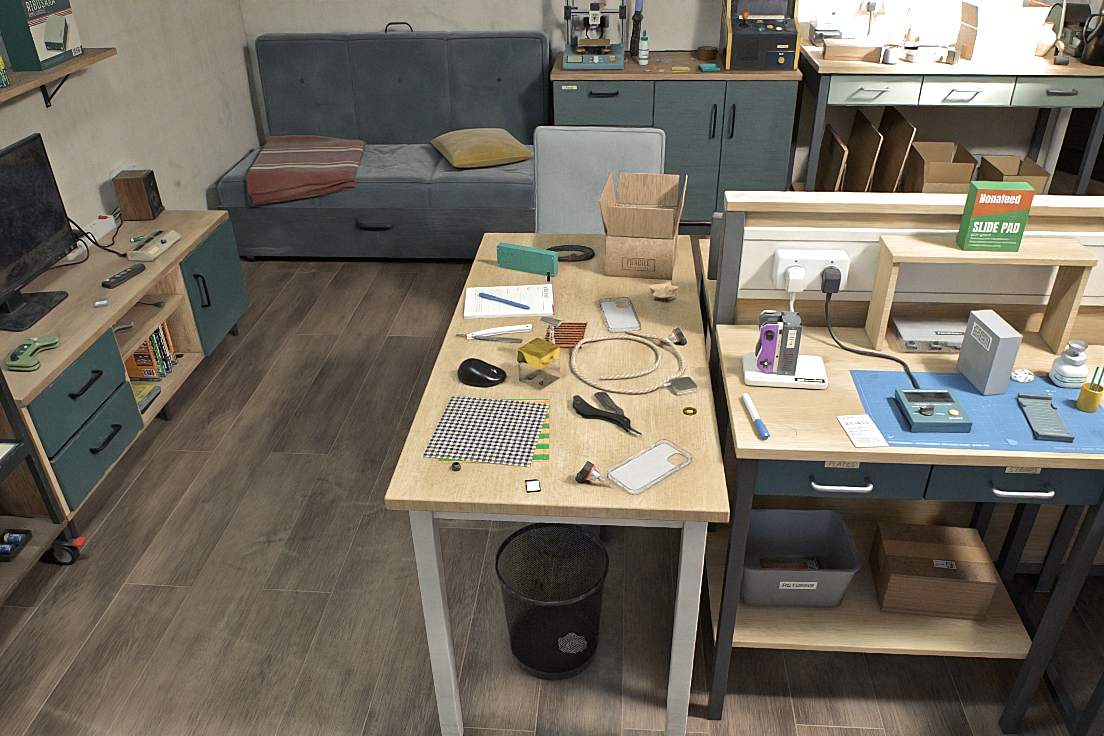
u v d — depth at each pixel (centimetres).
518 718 190.7
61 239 268.2
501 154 381.2
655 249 208.6
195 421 293.5
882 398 158.4
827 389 161.5
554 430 158.9
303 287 382.1
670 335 183.5
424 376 315.5
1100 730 165.4
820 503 210.1
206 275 305.7
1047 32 363.6
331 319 355.4
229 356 331.1
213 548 239.5
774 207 169.8
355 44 412.0
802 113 431.3
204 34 390.8
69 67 264.5
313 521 248.5
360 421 291.5
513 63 409.3
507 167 386.6
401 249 392.1
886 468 150.0
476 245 388.0
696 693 195.3
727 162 396.7
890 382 163.0
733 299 181.5
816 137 377.1
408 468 150.0
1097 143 367.9
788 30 369.9
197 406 301.5
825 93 366.8
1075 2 393.3
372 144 434.5
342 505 254.3
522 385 172.3
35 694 198.0
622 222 205.5
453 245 388.9
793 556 201.4
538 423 160.5
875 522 211.9
